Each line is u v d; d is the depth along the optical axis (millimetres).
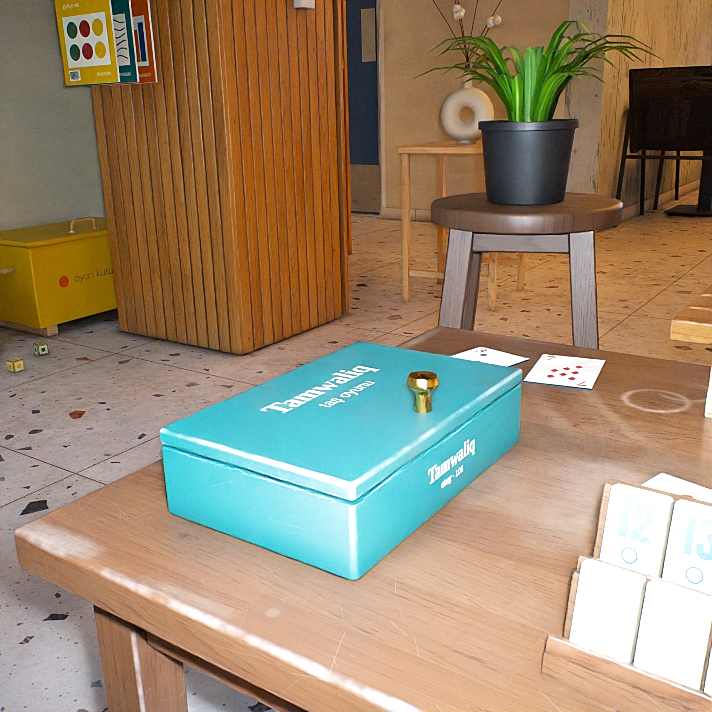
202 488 493
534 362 799
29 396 2087
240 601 426
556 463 577
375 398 543
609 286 3133
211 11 2097
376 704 357
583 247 1148
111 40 2058
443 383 569
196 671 1056
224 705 995
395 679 366
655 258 3647
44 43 2840
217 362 2325
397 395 548
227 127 2181
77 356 2415
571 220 1120
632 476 555
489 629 398
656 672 346
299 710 452
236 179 2238
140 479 569
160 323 2541
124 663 528
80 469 1657
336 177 2622
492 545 473
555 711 344
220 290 2350
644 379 743
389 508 458
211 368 2273
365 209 5211
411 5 4616
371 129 5029
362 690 361
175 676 553
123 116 2392
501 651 382
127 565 462
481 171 4640
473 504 522
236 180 2238
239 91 2195
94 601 471
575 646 355
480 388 557
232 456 469
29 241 2530
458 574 445
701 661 336
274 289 2448
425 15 4583
